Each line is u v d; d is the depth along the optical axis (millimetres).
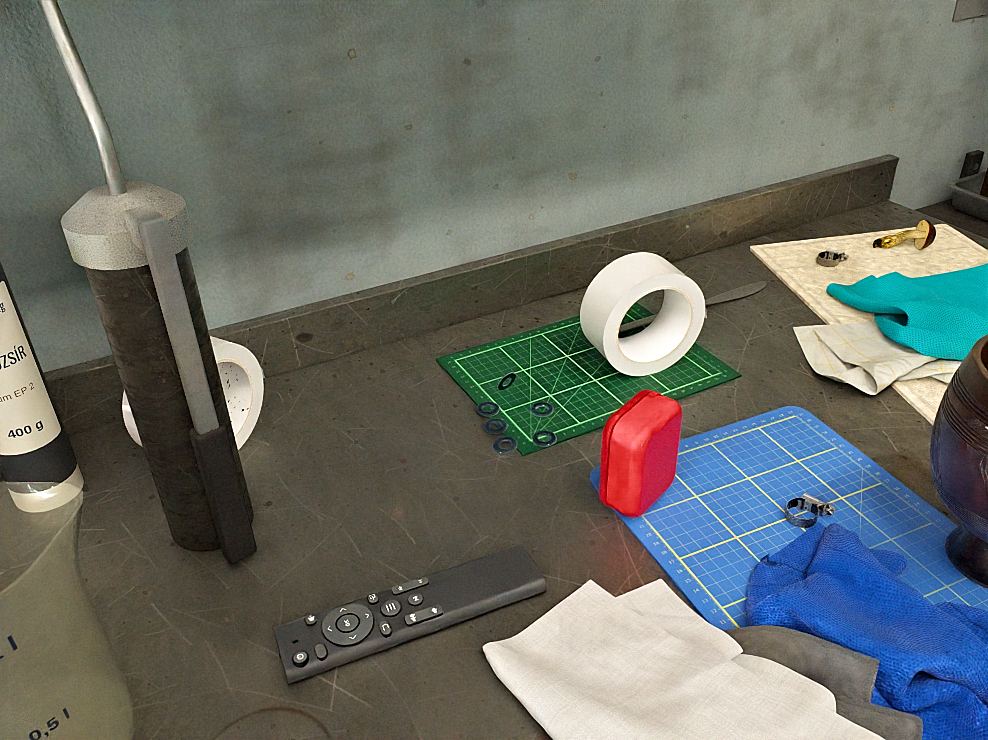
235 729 508
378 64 750
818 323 886
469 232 880
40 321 718
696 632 547
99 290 515
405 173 813
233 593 598
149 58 662
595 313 776
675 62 901
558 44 825
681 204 1003
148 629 573
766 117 1001
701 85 932
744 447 713
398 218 833
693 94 933
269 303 811
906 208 1130
